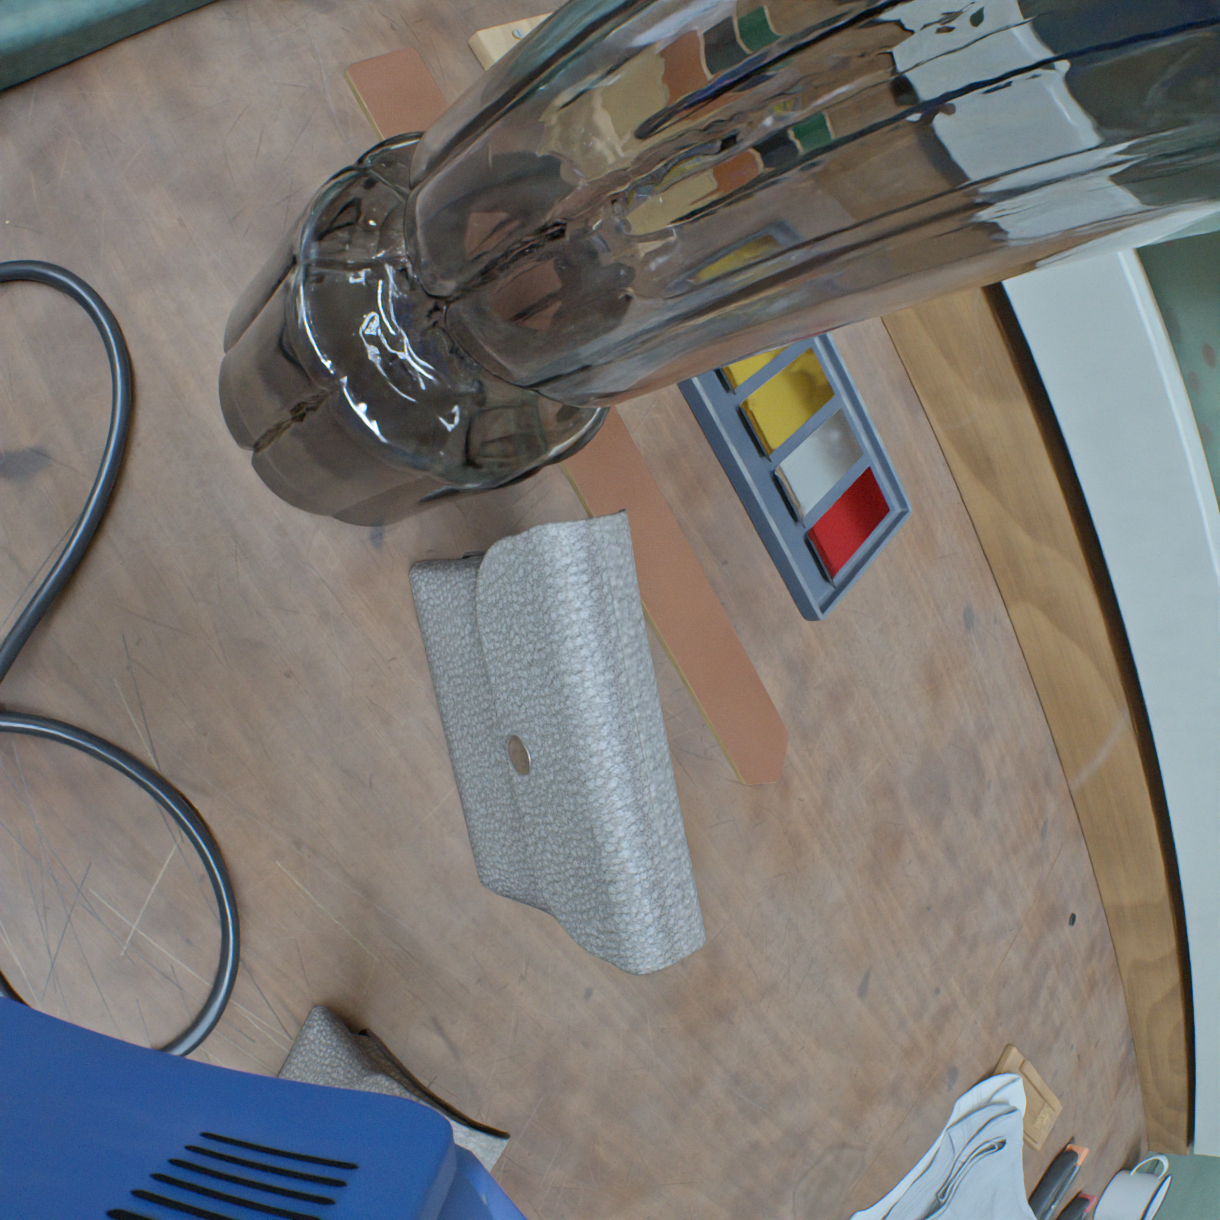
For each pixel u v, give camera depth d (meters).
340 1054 0.236
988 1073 0.547
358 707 0.286
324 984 0.270
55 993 0.204
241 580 0.262
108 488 0.228
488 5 0.320
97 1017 0.213
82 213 0.218
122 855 0.230
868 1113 0.457
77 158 0.213
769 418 0.410
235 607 0.260
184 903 0.242
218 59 0.244
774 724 0.406
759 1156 0.399
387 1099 0.050
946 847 0.503
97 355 0.228
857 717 0.451
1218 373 0.387
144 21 0.211
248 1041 0.249
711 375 0.389
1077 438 0.433
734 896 0.392
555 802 0.244
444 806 0.305
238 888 0.254
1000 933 0.548
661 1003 0.363
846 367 0.438
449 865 0.304
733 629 0.391
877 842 0.460
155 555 0.243
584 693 0.225
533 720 0.243
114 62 0.215
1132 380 0.392
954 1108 0.517
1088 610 0.510
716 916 0.384
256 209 0.262
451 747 0.300
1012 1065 0.555
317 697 0.277
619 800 0.228
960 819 0.514
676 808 0.240
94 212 0.222
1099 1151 0.740
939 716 0.500
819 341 0.436
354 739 0.285
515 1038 0.316
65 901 0.214
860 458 0.454
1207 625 0.443
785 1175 0.411
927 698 0.492
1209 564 0.421
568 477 0.342
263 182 0.263
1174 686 0.483
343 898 0.278
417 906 0.295
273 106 0.262
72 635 0.224
